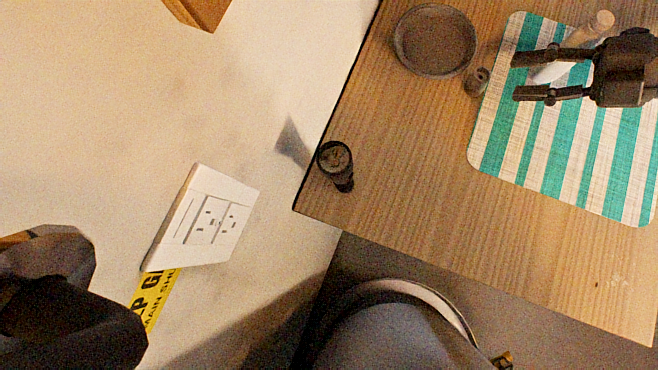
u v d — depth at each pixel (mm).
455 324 1259
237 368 485
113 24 125
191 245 227
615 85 354
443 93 501
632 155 485
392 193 463
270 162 326
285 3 244
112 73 131
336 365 613
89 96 126
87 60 120
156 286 211
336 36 387
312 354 1219
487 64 514
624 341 1269
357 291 1275
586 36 399
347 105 491
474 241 451
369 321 840
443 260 444
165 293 224
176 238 206
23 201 116
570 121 494
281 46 262
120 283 179
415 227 453
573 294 440
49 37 106
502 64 512
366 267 1300
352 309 1121
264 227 378
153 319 221
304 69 326
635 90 348
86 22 115
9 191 110
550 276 444
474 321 1268
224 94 210
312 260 826
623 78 351
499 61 513
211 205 231
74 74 117
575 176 474
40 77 108
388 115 489
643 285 445
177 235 206
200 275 266
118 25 127
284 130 332
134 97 145
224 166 242
